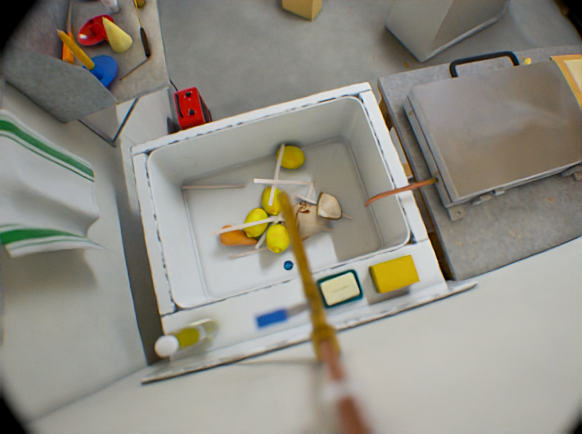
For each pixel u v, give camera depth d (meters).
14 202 0.434
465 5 1.470
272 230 0.907
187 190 1.007
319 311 0.393
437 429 0.164
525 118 0.688
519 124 0.685
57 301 0.546
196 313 0.695
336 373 0.231
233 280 0.945
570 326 0.231
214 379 0.454
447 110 0.694
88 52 0.735
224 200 0.998
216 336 0.684
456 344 0.298
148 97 1.404
